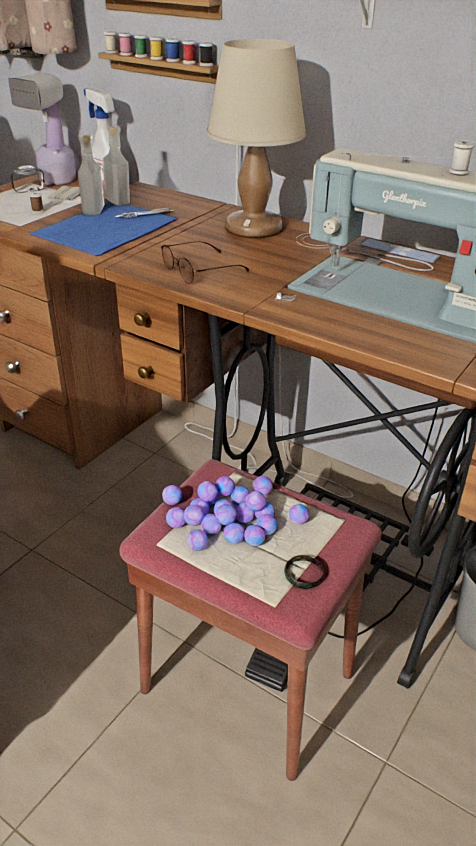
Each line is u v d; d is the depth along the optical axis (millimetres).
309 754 1379
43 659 1548
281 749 1387
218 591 1145
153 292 1330
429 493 1298
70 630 1611
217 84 1373
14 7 1757
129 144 1886
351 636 1426
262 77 1315
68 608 1662
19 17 1777
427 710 1458
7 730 1414
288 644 1123
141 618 1335
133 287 1354
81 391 1960
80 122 1946
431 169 1163
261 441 2136
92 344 1931
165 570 1187
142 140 1855
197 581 1162
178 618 1641
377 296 1284
